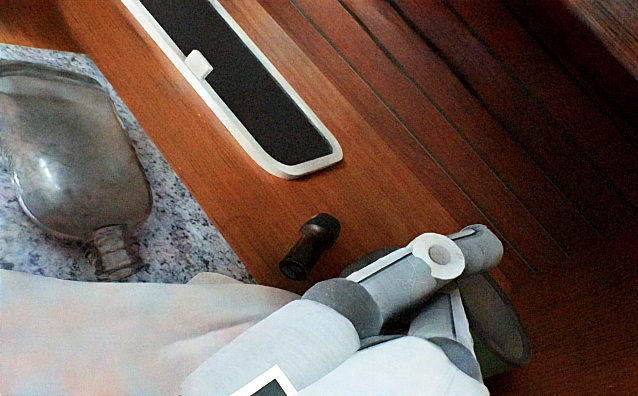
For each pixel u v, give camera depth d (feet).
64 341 0.513
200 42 1.381
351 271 0.905
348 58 2.104
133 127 0.919
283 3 2.131
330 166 1.503
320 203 1.287
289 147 1.352
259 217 1.035
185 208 0.875
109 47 1.046
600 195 1.922
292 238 1.075
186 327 0.594
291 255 0.935
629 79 1.146
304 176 1.324
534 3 1.446
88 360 0.517
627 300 1.348
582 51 1.386
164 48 1.207
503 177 2.025
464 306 0.783
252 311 0.645
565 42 1.517
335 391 0.224
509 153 1.992
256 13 2.019
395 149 2.144
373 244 1.358
